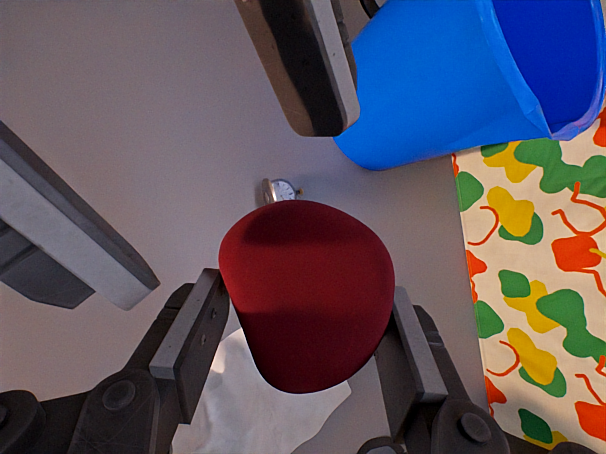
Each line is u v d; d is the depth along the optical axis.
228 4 0.405
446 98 0.303
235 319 0.380
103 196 0.320
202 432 0.326
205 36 0.386
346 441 0.449
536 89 0.395
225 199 0.384
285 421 0.401
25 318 0.283
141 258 0.061
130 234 0.330
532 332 0.534
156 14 0.359
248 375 0.373
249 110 0.409
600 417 0.466
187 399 0.067
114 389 0.053
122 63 0.337
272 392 0.395
